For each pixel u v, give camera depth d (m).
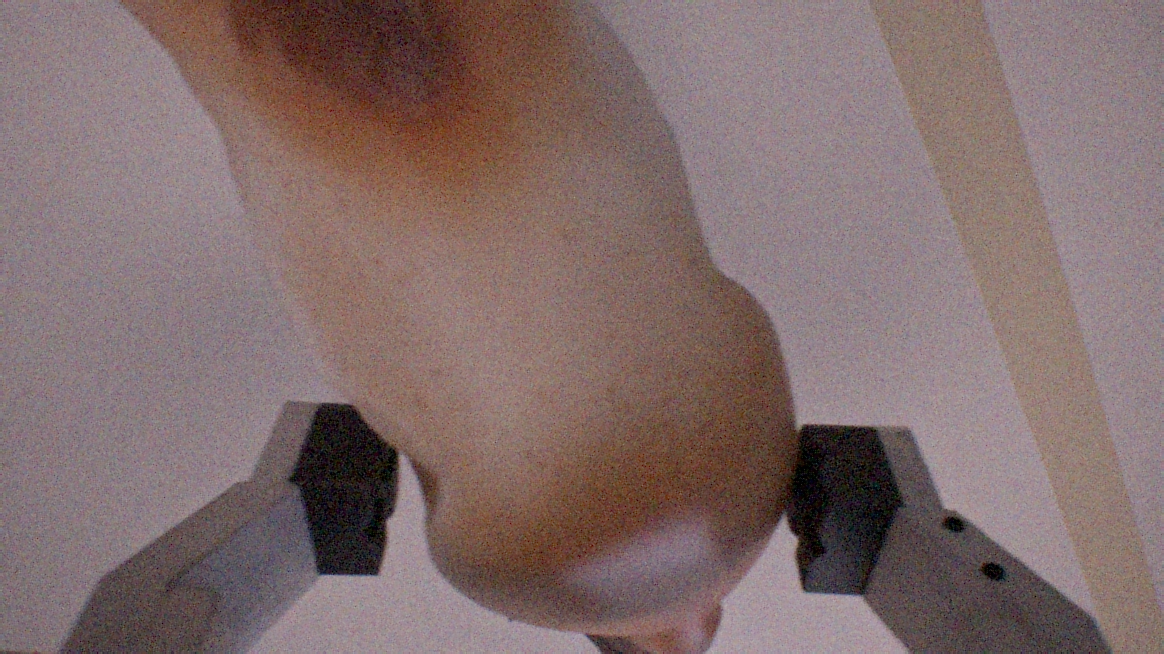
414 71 0.070
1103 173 0.279
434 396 0.091
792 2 0.218
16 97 0.168
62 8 0.165
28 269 0.181
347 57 0.067
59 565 0.209
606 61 0.090
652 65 0.212
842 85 0.232
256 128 0.077
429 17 0.069
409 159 0.077
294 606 0.236
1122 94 0.269
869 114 0.239
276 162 0.082
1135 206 0.290
